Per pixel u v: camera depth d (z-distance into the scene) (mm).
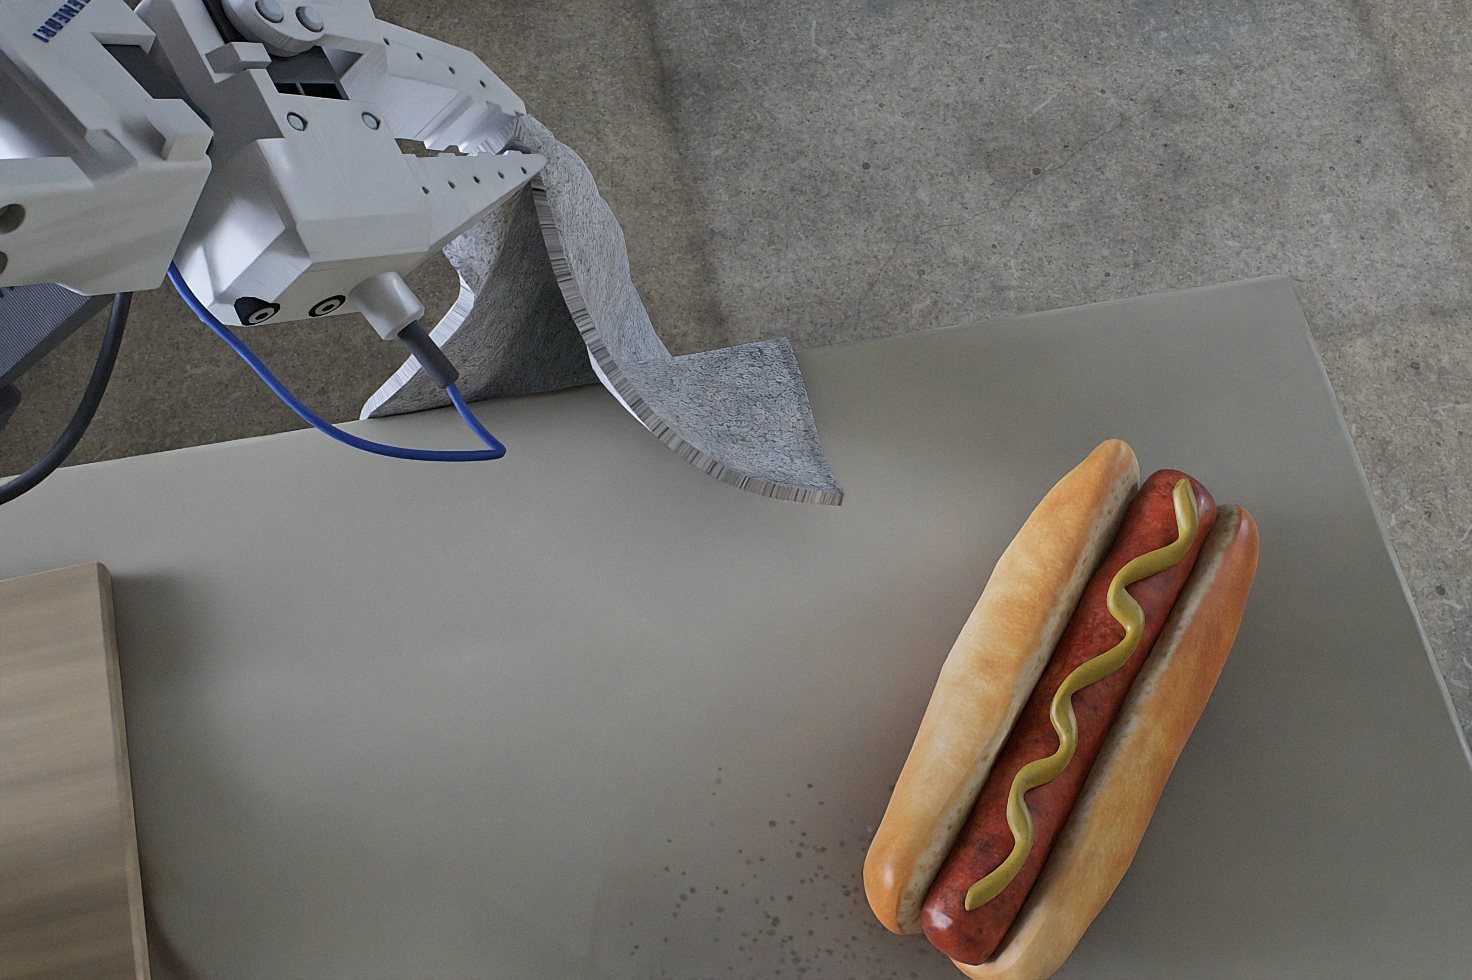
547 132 427
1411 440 1557
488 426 533
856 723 496
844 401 540
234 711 493
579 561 515
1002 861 433
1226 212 1657
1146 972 468
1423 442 1557
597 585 512
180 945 465
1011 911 432
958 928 427
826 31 1740
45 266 306
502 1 1748
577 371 653
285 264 341
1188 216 1655
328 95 370
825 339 1589
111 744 478
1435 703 502
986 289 1615
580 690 498
